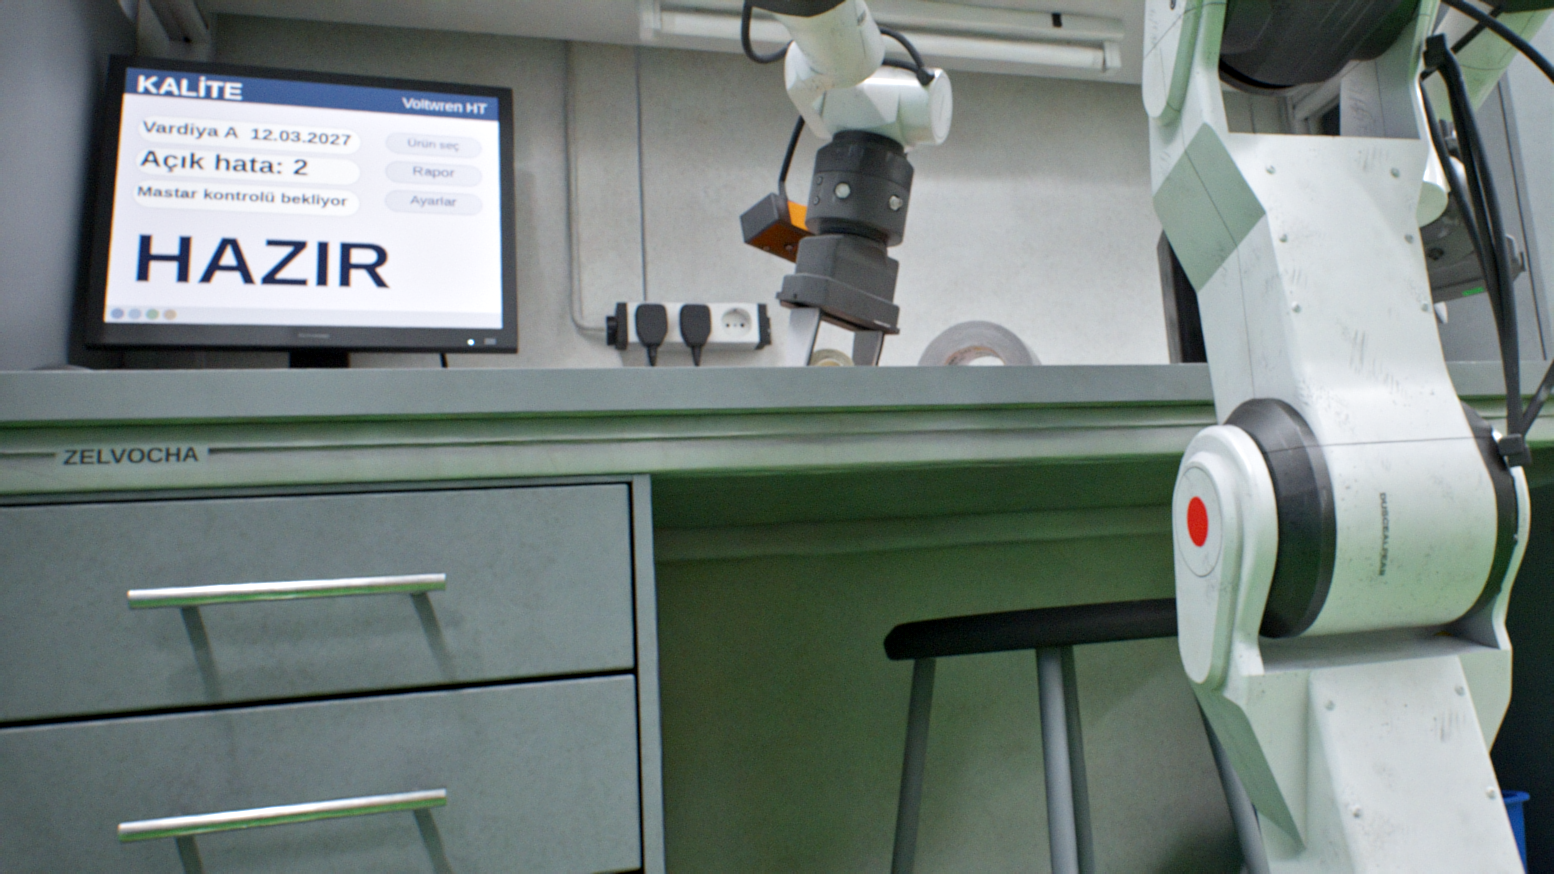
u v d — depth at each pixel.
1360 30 0.801
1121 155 2.011
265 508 0.815
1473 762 0.742
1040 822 1.748
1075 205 1.965
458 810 0.817
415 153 1.496
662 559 1.585
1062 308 1.921
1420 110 0.829
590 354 1.674
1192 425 1.058
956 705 1.742
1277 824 0.780
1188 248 0.855
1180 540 0.786
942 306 1.856
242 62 1.604
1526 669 1.723
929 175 1.892
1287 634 0.745
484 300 1.467
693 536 1.603
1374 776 0.722
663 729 1.610
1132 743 1.816
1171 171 0.834
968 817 1.716
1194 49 0.795
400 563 0.835
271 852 0.779
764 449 0.929
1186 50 0.796
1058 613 1.116
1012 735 1.760
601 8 1.626
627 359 1.689
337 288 1.411
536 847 0.828
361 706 0.811
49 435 0.782
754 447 0.926
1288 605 0.728
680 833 1.592
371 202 1.458
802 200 1.817
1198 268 0.855
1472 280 1.271
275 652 0.801
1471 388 1.129
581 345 1.673
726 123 1.802
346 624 0.817
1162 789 1.817
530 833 0.828
